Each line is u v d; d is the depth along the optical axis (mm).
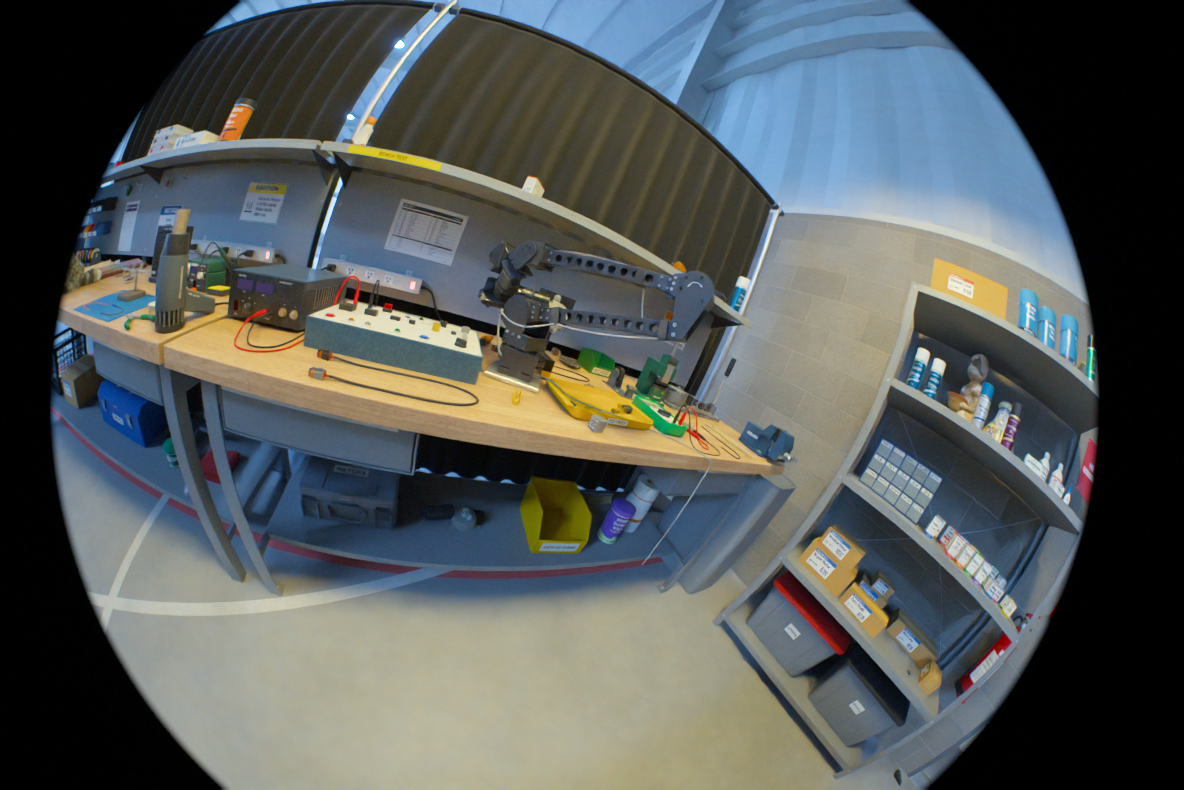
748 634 975
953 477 560
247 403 332
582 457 566
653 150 1082
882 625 484
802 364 1480
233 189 392
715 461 751
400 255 843
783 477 1246
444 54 582
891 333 963
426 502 1046
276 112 368
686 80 2248
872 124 758
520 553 1011
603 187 1109
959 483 521
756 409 1738
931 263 677
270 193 501
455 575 991
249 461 684
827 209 1279
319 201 623
